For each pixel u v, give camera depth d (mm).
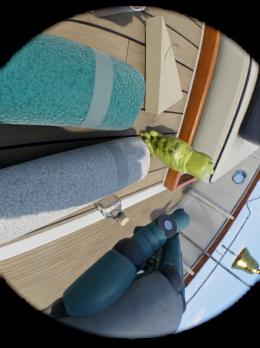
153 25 185
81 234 1243
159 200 1977
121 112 157
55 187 148
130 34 192
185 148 257
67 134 206
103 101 136
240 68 295
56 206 154
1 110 92
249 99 327
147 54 218
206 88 328
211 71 309
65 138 207
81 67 110
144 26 197
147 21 188
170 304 65
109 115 152
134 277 73
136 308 58
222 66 325
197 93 343
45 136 188
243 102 322
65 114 125
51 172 148
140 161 217
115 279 66
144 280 71
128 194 375
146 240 91
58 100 112
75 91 116
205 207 2327
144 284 69
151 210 1956
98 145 198
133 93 153
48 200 145
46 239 271
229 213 2149
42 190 140
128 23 181
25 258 953
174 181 455
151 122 309
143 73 240
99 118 149
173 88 253
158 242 94
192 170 253
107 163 184
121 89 142
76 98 120
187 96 358
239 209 2132
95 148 189
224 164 424
